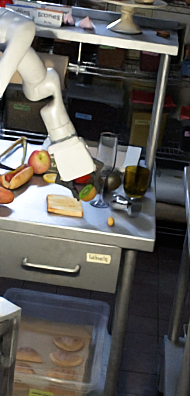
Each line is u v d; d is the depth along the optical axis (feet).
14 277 8.217
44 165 9.030
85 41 8.678
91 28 8.834
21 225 7.986
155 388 11.124
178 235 14.743
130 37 8.740
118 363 8.588
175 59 14.776
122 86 15.146
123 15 8.957
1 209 8.142
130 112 15.245
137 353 11.868
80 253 8.085
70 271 8.005
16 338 7.281
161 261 14.787
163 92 8.865
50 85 7.710
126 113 15.820
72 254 8.094
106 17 9.454
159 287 13.856
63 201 8.402
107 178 8.797
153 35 9.015
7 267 8.186
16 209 8.189
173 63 14.783
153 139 9.041
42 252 8.108
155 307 13.191
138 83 15.126
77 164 8.031
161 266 14.599
